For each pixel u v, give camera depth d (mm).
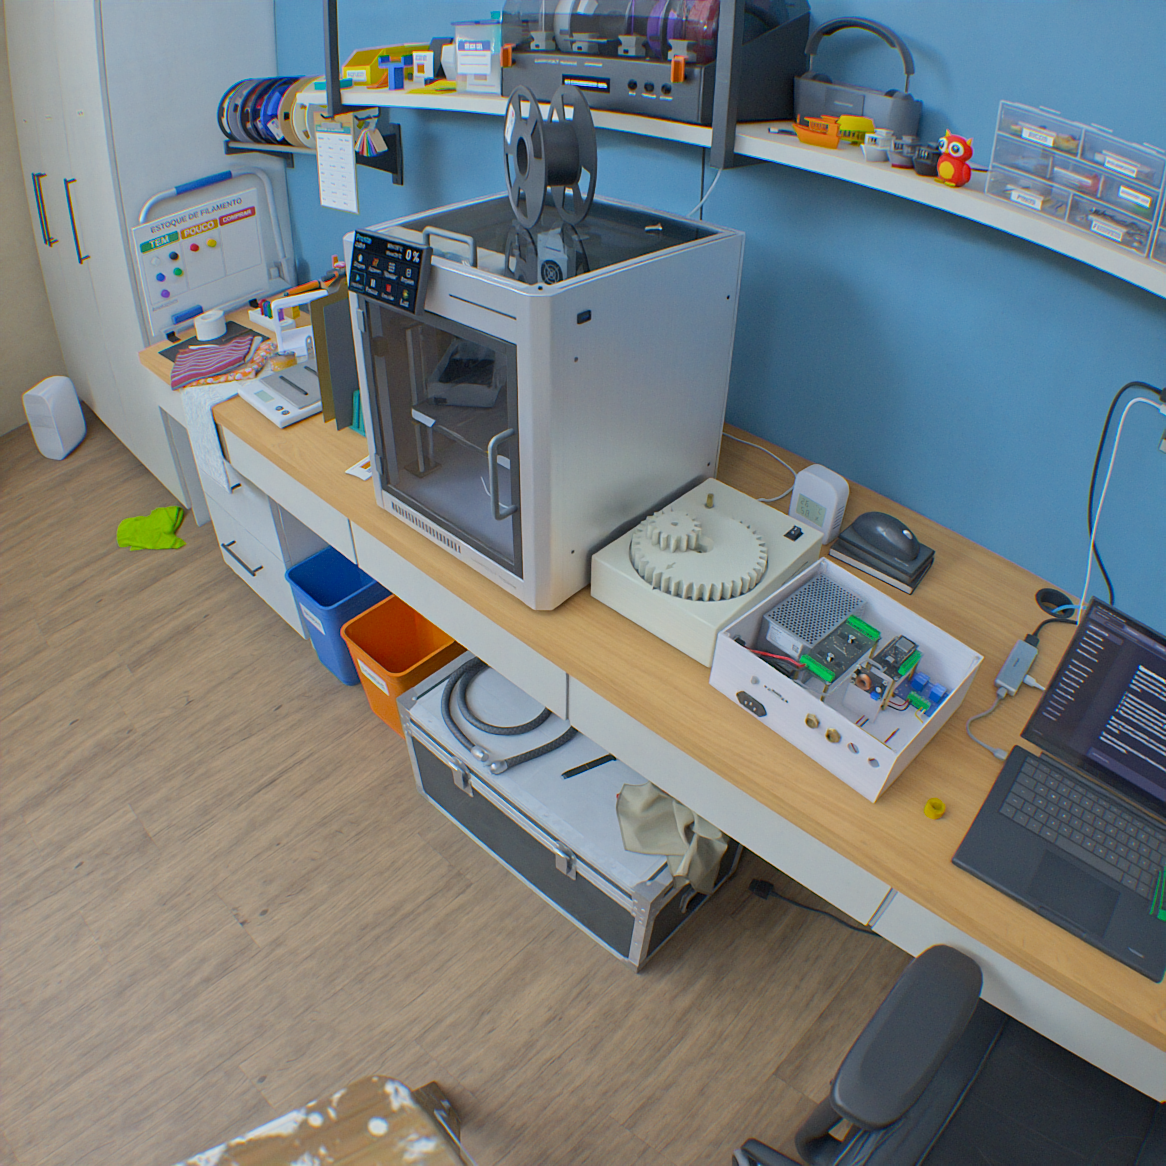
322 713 1963
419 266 884
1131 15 665
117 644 2104
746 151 905
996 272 1024
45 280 2804
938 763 933
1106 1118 747
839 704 1003
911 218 1073
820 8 963
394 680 1728
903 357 1209
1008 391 1107
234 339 1750
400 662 2008
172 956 1426
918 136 990
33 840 1585
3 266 2681
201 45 1680
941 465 1257
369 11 1557
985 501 1228
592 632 1097
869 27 864
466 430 1121
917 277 1119
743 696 985
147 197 1832
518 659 1170
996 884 787
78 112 1721
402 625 1959
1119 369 958
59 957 1371
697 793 1025
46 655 2052
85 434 3022
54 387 2717
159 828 1665
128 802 1708
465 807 1631
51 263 2602
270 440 1459
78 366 2895
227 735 1890
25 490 2706
